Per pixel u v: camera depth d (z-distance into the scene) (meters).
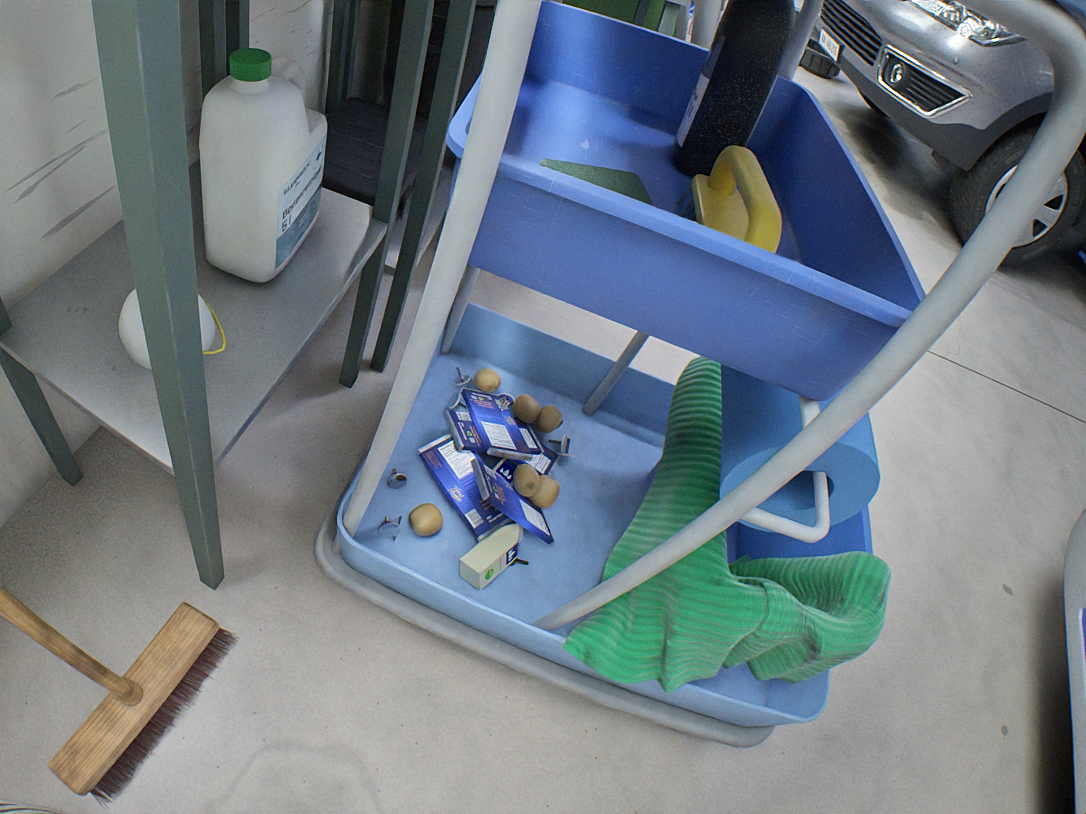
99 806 0.493
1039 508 0.467
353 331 1.008
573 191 0.299
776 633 0.328
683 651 0.392
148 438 0.557
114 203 0.858
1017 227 0.122
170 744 0.577
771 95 0.472
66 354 0.643
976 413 0.749
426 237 1.035
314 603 0.760
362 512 0.601
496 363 0.955
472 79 1.354
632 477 0.747
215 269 0.764
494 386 0.887
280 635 0.718
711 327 0.289
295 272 0.759
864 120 2.182
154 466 0.965
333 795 0.513
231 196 0.668
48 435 0.811
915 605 0.482
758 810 0.340
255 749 0.574
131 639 0.708
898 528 0.621
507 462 0.766
